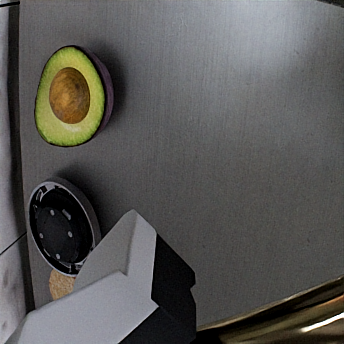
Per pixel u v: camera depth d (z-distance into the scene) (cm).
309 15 27.3
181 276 6.5
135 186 37.7
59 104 31.9
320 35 27.4
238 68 30.7
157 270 6.0
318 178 30.7
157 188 36.8
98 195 39.8
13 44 41.6
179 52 32.2
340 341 5.5
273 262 34.5
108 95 32.5
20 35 37.9
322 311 5.6
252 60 30.1
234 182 33.7
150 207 37.8
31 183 43.1
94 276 6.4
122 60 34.4
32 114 40.2
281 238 33.5
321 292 5.8
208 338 6.4
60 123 34.8
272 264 34.6
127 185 38.0
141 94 34.7
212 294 38.0
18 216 48.6
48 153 40.8
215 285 37.5
